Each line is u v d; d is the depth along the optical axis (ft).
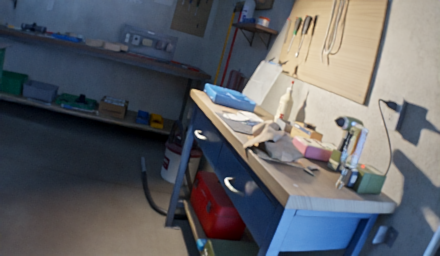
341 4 4.108
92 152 8.630
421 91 2.715
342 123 3.037
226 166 3.818
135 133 11.405
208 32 11.527
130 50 10.458
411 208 2.573
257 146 3.254
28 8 9.454
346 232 2.912
